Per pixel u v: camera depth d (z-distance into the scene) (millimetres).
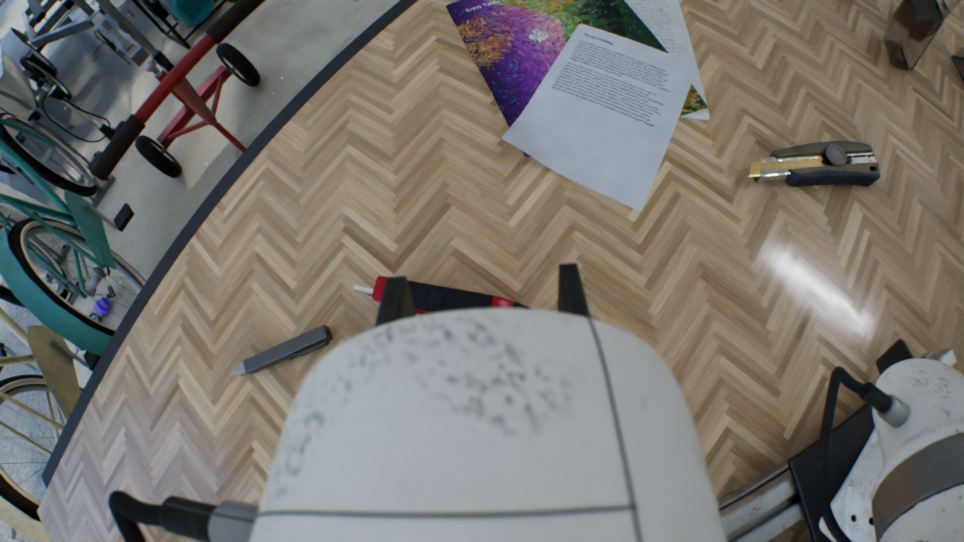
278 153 457
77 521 364
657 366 62
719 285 334
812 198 338
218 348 397
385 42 483
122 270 1302
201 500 351
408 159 421
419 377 55
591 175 383
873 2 396
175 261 442
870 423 233
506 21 460
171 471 365
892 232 310
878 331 289
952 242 290
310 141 453
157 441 378
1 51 1562
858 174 314
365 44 493
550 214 379
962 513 68
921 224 304
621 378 55
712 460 293
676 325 332
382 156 428
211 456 363
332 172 433
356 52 491
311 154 447
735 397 305
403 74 459
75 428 408
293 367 377
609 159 385
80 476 382
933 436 93
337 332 379
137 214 1551
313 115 465
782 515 235
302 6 1762
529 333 60
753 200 349
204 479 357
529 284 363
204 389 386
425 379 54
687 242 350
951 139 319
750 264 334
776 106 373
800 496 232
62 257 1590
